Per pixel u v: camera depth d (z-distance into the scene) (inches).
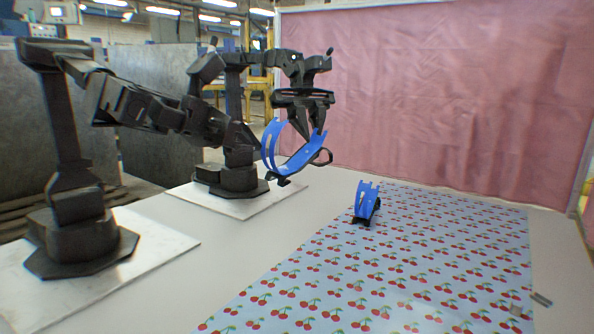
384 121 50.86
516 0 38.90
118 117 16.45
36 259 26.87
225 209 38.04
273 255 29.72
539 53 38.82
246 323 21.76
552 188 41.32
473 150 45.00
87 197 27.43
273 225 35.32
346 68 52.64
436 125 46.71
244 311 22.81
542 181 42.04
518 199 43.46
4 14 261.44
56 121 25.40
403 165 50.98
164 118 17.94
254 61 34.51
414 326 21.96
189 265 27.87
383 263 28.97
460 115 45.13
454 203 42.65
